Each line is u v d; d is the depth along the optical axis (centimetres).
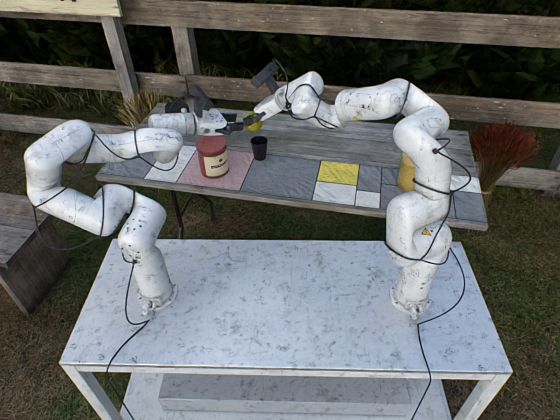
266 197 157.6
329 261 142.0
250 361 116.2
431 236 107.6
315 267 140.2
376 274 137.4
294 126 194.2
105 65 381.6
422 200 101.8
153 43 344.7
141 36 333.7
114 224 112.4
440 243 108.2
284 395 151.2
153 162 175.8
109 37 241.7
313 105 121.1
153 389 164.2
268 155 177.5
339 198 156.0
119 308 130.1
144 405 159.7
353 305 128.8
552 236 237.3
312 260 142.5
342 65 310.2
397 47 278.5
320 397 150.4
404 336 120.7
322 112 123.9
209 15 231.1
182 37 245.8
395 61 297.6
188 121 133.5
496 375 113.7
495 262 224.9
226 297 132.2
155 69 384.2
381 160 173.1
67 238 246.2
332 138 186.0
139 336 122.8
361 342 119.6
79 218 108.8
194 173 169.5
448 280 134.9
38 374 184.5
